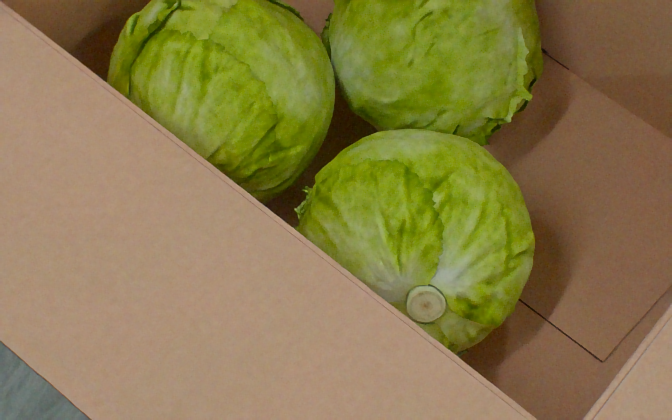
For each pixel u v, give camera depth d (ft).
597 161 3.186
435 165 2.589
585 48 3.188
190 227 2.366
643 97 3.173
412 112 2.833
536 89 3.276
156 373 2.182
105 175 2.402
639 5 2.927
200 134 2.667
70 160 2.409
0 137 2.414
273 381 2.209
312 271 2.353
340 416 2.191
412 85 2.786
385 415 2.206
